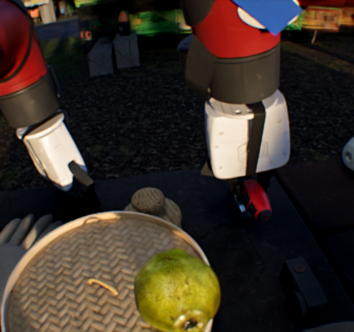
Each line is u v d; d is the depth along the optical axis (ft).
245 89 0.861
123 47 9.721
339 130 5.576
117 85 8.500
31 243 1.352
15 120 1.147
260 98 0.891
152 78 8.830
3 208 1.668
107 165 4.960
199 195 1.696
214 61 0.822
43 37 20.367
